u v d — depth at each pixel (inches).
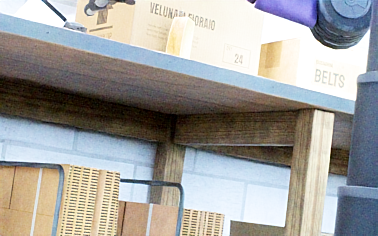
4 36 72.08
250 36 91.42
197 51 87.43
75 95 105.12
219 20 89.13
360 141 54.43
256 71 91.80
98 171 78.60
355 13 63.57
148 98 99.62
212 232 87.08
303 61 91.86
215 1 88.89
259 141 97.26
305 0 64.26
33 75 93.11
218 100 93.64
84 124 105.66
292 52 92.88
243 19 90.93
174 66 78.69
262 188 124.08
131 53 76.30
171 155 111.38
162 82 86.01
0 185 89.00
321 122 90.09
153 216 88.41
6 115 103.45
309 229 88.82
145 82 87.51
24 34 70.89
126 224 92.44
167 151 111.13
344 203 54.21
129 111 109.11
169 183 85.46
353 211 53.32
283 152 122.43
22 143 104.52
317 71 92.69
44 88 102.98
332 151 127.45
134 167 112.82
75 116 105.03
